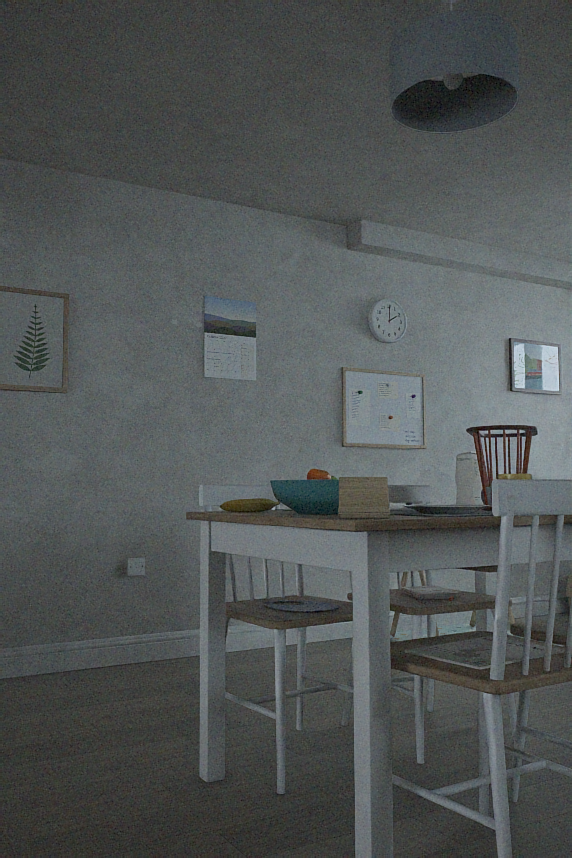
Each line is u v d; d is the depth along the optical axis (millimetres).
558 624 2102
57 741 2594
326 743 2561
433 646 1790
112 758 2427
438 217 4467
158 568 3883
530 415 5253
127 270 3913
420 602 2525
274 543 1956
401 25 2618
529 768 1770
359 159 3678
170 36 2675
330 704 3027
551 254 5181
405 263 4808
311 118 3270
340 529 1625
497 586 1488
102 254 3854
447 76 2381
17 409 3601
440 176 3882
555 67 2883
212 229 4165
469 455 2705
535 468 5241
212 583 2269
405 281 4798
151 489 3894
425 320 4855
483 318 5101
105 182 3888
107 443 3800
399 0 2484
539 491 1501
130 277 3918
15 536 3557
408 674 3513
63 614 3639
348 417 4505
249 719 2833
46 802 2086
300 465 4333
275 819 1971
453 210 4356
